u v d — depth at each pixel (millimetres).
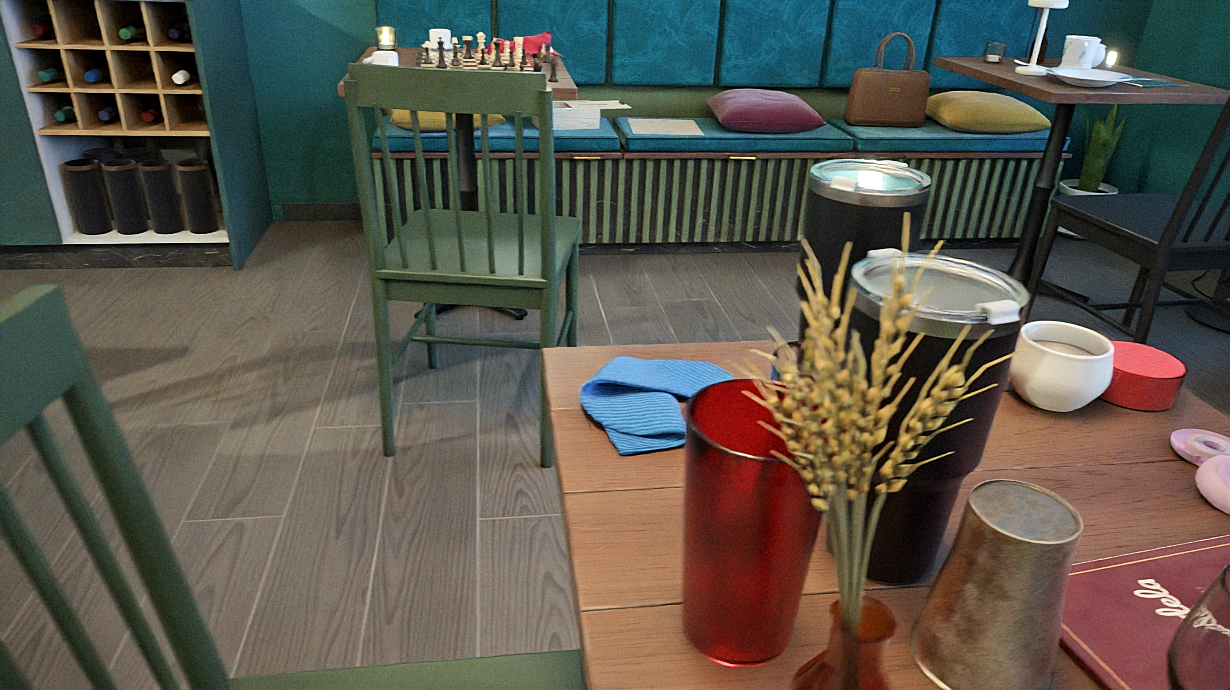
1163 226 2280
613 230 3158
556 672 861
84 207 2847
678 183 3099
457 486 1894
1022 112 3155
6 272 2882
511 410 2194
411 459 1982
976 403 494
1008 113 3152
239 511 1790
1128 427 765
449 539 1733
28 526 1726
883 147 3133
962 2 3352
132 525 719
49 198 2774
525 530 1767
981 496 478
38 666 1414
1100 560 589
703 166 3083
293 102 3265
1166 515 650
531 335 2592
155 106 2797
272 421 2107
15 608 1527
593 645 513
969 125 3162
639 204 3127
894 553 554
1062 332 814
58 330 634
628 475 671
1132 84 2560
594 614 535
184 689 1381
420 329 2602
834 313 349
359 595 1583
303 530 1742
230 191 2895
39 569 599
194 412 2132
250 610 1540
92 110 2779
